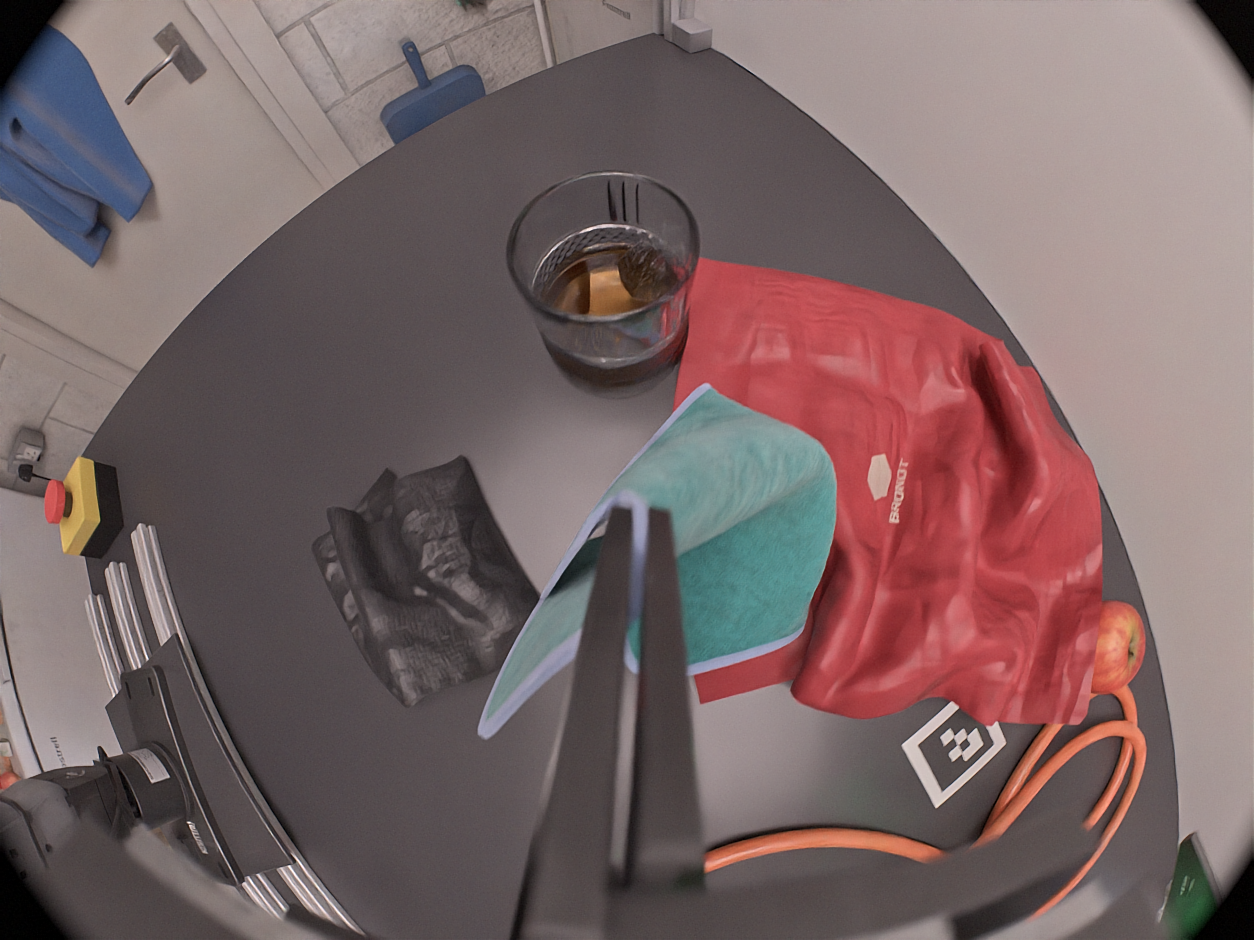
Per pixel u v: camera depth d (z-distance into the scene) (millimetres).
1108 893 172
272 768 246
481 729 133
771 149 322
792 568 234
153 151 469
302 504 282
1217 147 60
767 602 243
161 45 303
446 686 208
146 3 206
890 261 299
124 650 264
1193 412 152
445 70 767
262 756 248
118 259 573
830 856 225
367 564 234
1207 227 93
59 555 682
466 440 285
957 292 294
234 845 207
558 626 128
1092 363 225
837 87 281
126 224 534
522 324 298
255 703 256
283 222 871
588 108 338
